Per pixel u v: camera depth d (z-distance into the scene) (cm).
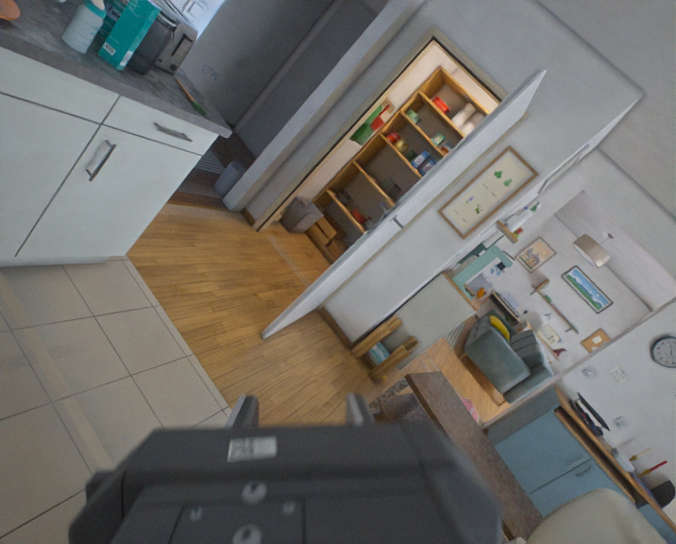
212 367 193.0
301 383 236.5
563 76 248.4
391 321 337.0
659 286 555.0
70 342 149.2
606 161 351.4
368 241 216.8
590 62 242.7
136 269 201.5
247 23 390.5
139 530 8.9
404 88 357.4
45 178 124.8
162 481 10.4
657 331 343.6
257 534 8.7
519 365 495.1
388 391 249.9
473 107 363.0
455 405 266.5
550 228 788.6
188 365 182.9
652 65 209.2
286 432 12.6
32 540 104.2
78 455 125.3
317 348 278.2
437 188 245.5
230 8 366.1
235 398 190.0
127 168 143.2
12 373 127.7
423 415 288.5
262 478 10.7
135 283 194.3
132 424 144.8
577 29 239.1
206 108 153.2
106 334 162.8
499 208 264.0
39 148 115.7
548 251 791.0
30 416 123.1
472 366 552.0
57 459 120.5
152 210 170.8
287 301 293.5
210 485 10.4
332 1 438.5
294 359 248.4
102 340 159.5
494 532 11.5
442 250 281.3
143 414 150.5
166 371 171.7
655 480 349.4
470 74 270.3
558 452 335.1
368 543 8.6
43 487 113.4
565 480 334.1
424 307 329.0
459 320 319.0
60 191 132.4
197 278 233.3
